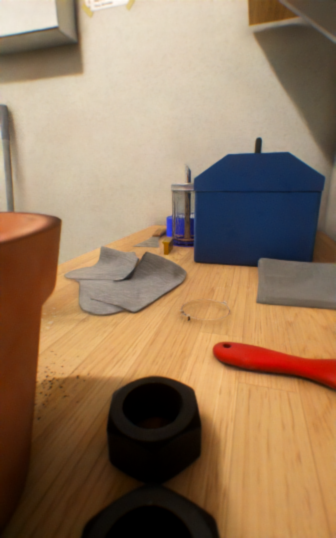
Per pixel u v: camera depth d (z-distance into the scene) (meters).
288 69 0.711
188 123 0.815
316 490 0.128
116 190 0.938
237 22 0.715
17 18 0.782
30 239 0.078
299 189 0.408
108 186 0.942
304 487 0.129
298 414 0.168
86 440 0.153
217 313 0.299
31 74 0.910
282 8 0.627
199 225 0.465
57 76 0.887
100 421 0.165
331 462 0.140
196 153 0.832
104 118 0.881
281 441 0.151
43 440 0.153
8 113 0.974
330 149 0.733
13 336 0.089
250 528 0.114
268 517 0.118
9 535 0.113
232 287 0.373
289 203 0.417
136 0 0.766
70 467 0.138
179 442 0.127
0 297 0.072
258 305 0.318
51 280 0.100
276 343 0.243
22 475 0.121
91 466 0.139
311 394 0.184
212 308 0.311
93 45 0.830
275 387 0.191
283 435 0.155
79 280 0.395
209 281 0.396
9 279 0.073
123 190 0.931
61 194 1.003
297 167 0.400
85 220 1.005
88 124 0.902
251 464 0.139
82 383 0.196
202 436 0.154
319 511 0.120
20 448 0.112
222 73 0.755
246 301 0.329
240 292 0.355
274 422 0.163
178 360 0.221
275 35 0.700
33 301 0.087
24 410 0.109
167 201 0.898
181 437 0.127
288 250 0.436
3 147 0.961
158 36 0.774
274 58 0.713
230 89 0.760
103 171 0.932
